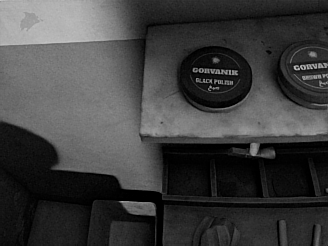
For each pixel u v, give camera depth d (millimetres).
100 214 1189
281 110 372
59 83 728
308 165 742
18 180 1326
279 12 485
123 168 1019
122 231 1267
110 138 879
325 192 714
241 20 496
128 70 650
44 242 1335
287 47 402
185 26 519
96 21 569
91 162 1028
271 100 386
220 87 389
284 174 775
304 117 357
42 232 1370
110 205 1155
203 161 849
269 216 717
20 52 673
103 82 695
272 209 727
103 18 561
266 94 394
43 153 1046
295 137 348
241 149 699
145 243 1209
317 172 755
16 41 649
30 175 1243
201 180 833
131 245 1216
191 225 756
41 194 1419
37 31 616
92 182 1170
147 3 520
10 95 809
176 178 856
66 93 753
